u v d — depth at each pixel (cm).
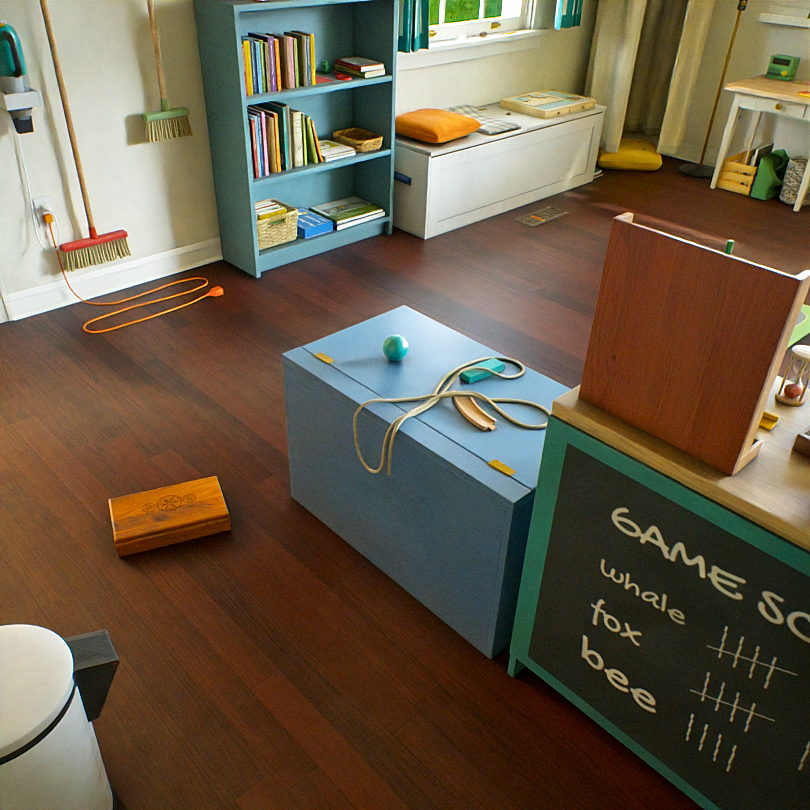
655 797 161.5
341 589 204.9
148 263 352.4
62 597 200.2
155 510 218.8
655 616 141.6
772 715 130.6
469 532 174.8
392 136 381.6
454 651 189.7
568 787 162.5
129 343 307.7
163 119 322.2
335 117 387.9
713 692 138.3
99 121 312.0
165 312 329.4
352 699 177.9
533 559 160.9
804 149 481.5
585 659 160.7
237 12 300.1
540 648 170.5
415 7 368.6
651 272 121.4
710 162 524.8
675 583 135.1
